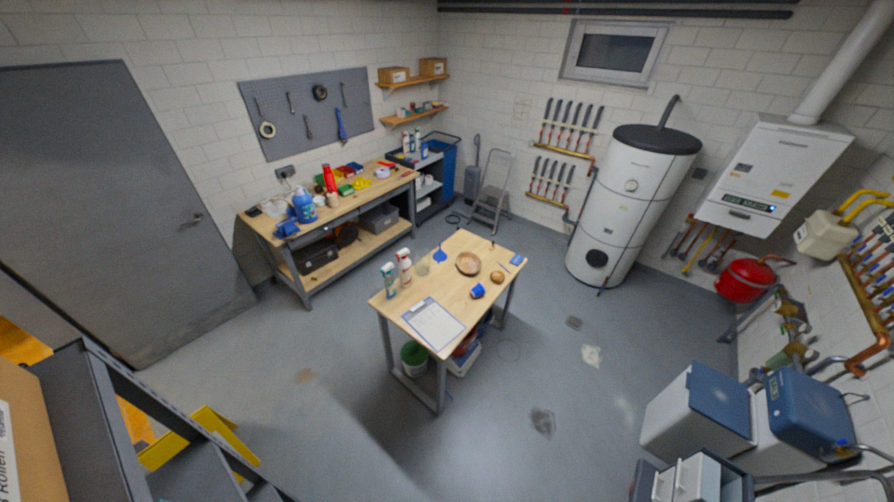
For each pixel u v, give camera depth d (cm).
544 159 332.3
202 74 191.5
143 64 169.2
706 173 244.5
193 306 233.1
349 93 278.0
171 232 201.4
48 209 155.1
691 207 266.4
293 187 273.7
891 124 179.6
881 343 122.4
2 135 135.1
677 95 231.3
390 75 283.7
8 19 131.1
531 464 181.7
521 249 351.0
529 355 241.0
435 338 155.7
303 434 192.3
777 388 140.5
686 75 227.2
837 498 117.8
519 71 303.7
